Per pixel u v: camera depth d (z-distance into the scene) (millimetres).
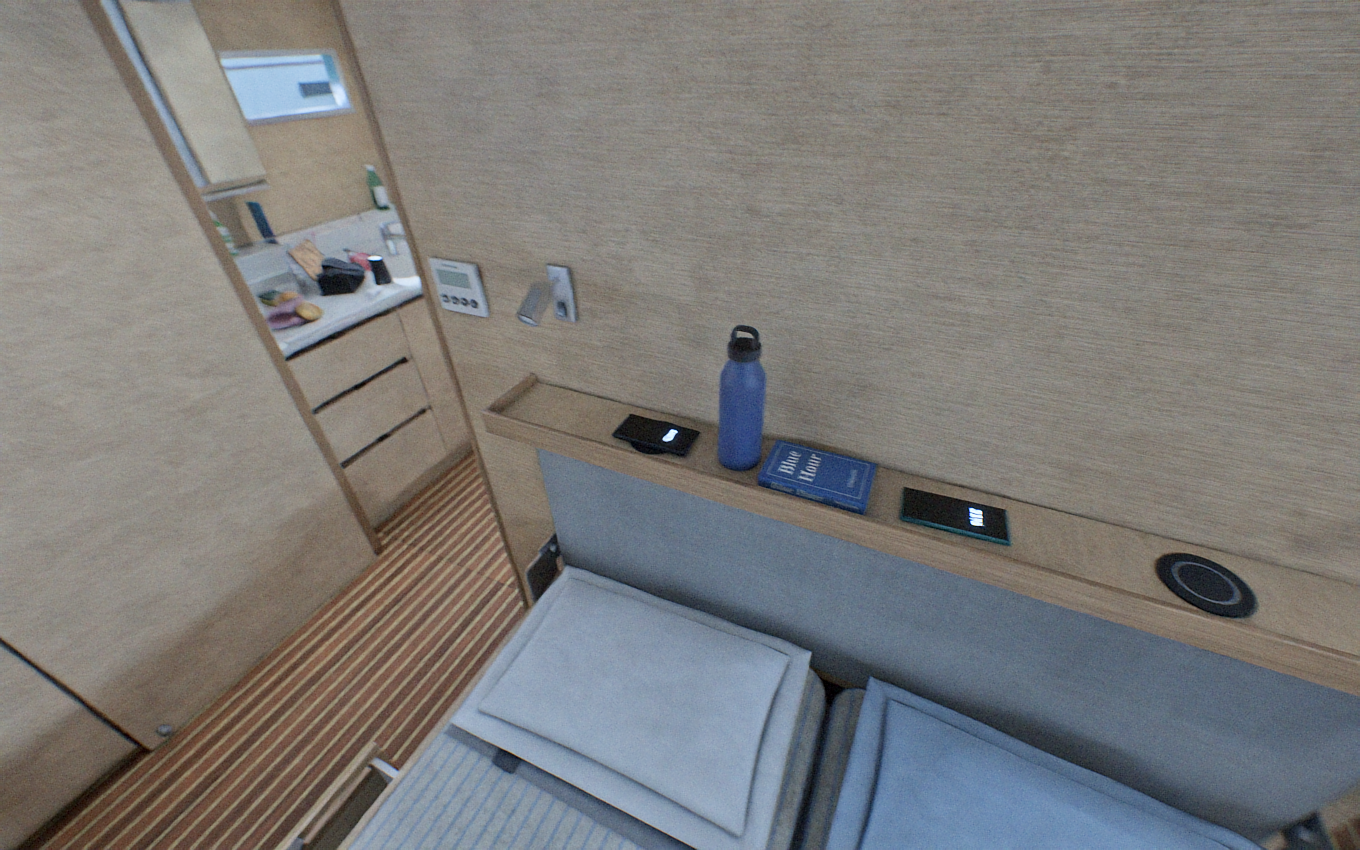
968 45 568
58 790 1385
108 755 1467
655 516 1175
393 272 2454
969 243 667
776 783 909
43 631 1283
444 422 2431
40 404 1194
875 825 828
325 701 1666
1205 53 501
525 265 995
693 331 914
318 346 1868
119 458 1338
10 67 1054
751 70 667
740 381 798
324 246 2320
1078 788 842
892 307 749
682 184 783
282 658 1789
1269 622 645
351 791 1173
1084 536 762
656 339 957
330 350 1877
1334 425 609
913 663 1073
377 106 944
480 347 1177
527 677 1017
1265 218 542
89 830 1404
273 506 1711
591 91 767
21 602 1237
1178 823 843
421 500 2398
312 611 1920
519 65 792
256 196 2179
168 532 1468
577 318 1010
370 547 2085
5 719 1264
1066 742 1009
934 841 784
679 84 712
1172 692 849
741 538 1092
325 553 1915
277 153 2217
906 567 946
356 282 2143
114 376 1295
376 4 839
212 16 1935
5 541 1192
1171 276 599
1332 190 513
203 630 1605
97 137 1181
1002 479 817
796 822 920
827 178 696
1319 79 480
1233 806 920
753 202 753
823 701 1081
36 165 1111
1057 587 691
